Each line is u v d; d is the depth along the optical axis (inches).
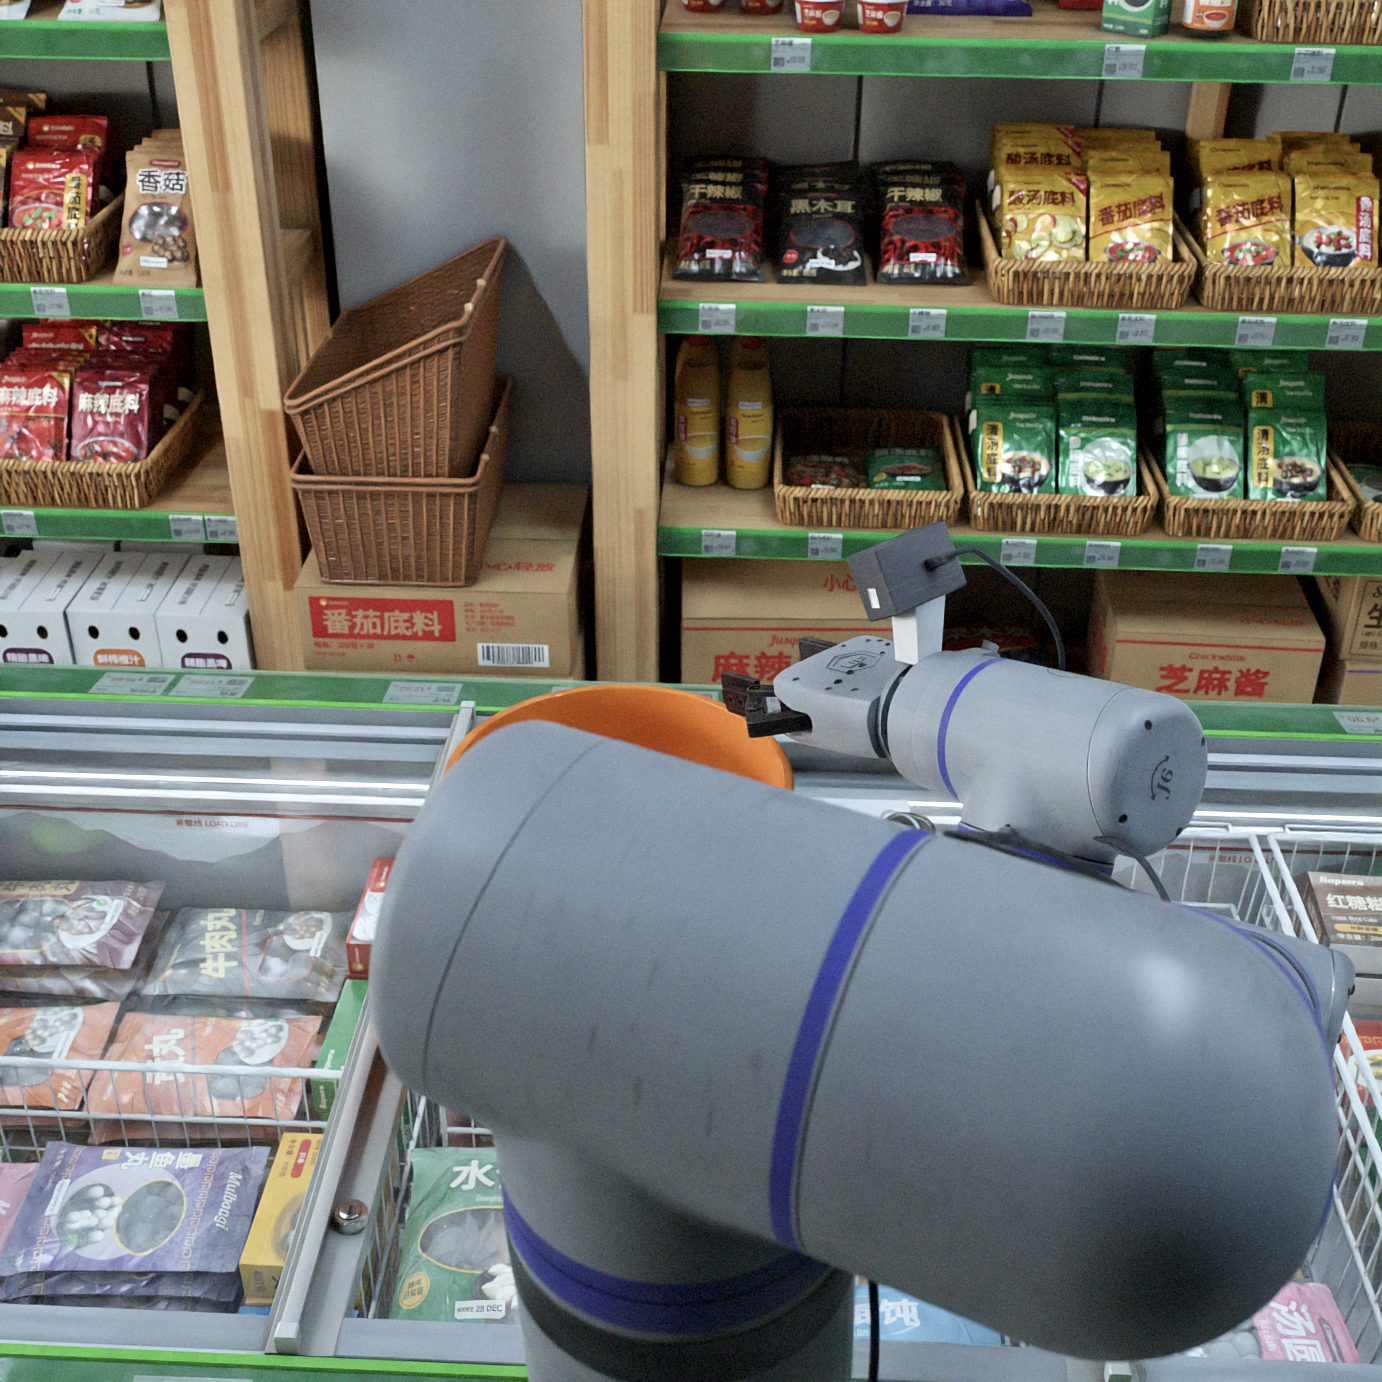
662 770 21.62
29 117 112.00
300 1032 69.74
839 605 118.95
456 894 20.65
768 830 20.43
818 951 19.12
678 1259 21.69
